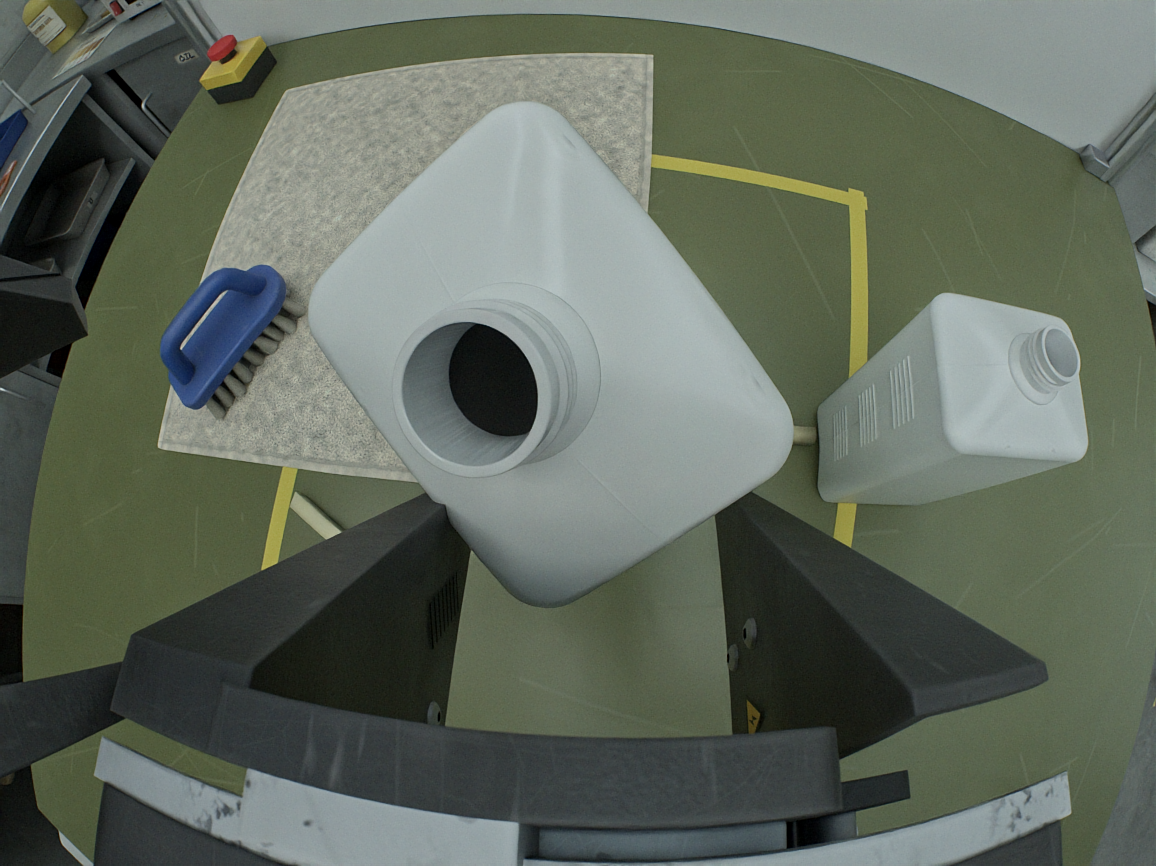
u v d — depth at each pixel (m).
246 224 0.448
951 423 0.190
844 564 0.077
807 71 0.447
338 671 0.062
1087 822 0.263
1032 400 0.177
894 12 0.369
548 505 0.105
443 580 0.111
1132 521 0.326
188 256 0.454
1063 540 0.333
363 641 0.070
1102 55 0.268
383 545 0.085
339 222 0.435
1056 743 0.293
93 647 0.372
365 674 0.070
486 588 0.364
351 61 0.498
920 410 0.214
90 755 0.346
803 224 0.406
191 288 0.444
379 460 0.385
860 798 0.051
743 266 0.401
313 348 0.409
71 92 0.544
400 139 0.452
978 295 0.383
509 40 0.481
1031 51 0.326
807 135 0.427
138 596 0.380
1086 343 0.366
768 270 0.399
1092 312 0.371
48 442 0.428
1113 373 0.357
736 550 0.116
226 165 0.479
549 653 0.352
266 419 0.400
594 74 0.453
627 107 0.440
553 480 0.102
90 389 0.434
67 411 0.433
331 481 0.388
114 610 0.379
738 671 0.106
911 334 0.223
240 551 0.382
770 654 0.086
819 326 0.387
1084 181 0.404
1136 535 0.322
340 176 0.448
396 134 0.454
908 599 0.062
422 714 0.093
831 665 0.061
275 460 0.391
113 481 0.407
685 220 0.413
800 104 0.436
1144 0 0.167
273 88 0.504
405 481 0.384
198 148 0.495
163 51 0.600
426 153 0.444
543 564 0.112
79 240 0.787
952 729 0.312
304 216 0.442
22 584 0.666
